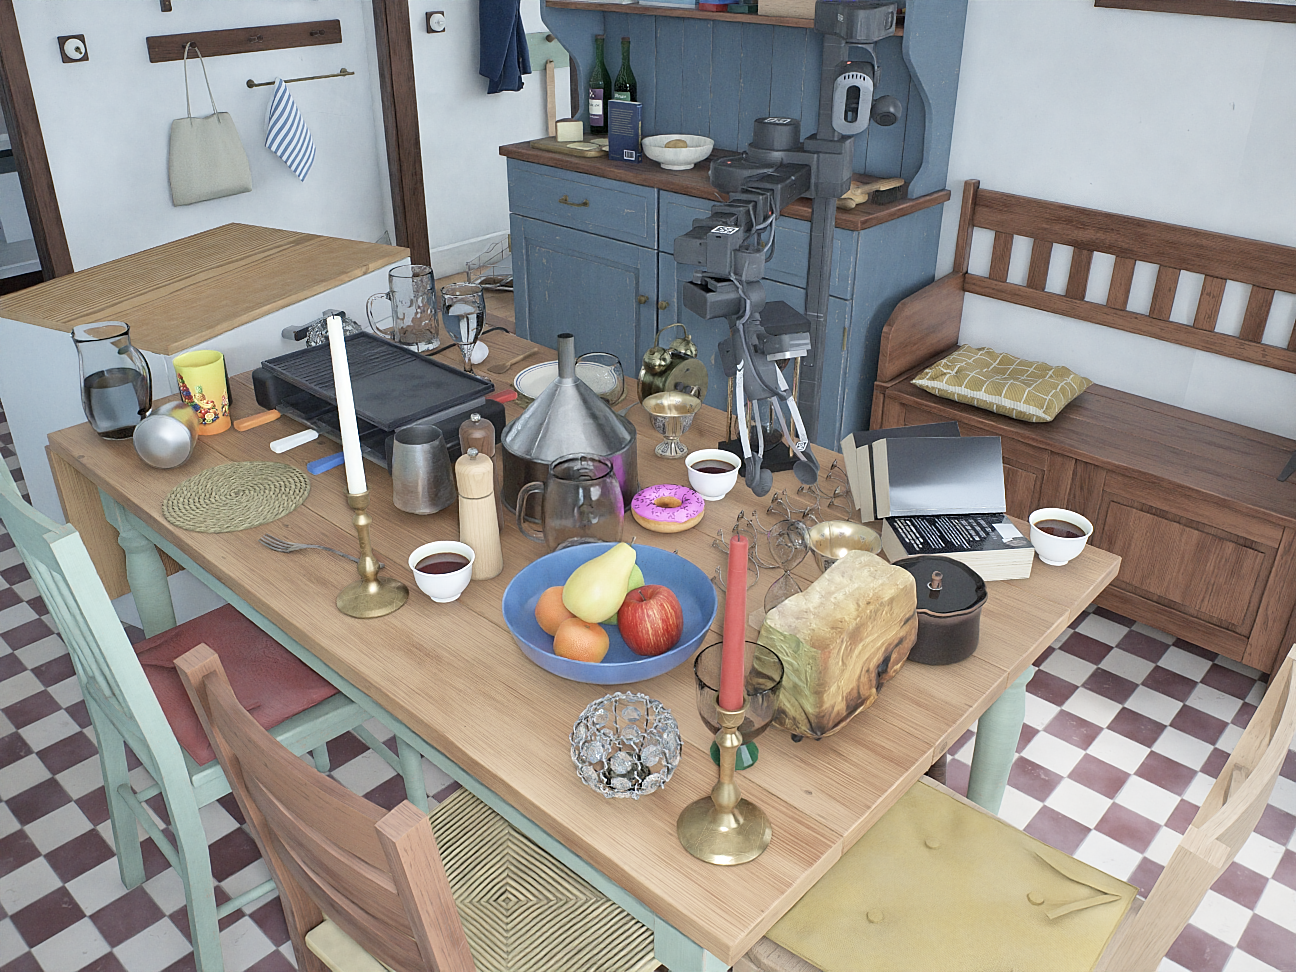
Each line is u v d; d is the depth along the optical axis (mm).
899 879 1323
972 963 1221
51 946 1782
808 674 1075
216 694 1040
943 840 1388
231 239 2772
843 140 1876
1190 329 2548
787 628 1087
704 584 1291
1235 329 2499
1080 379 2648
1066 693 2389
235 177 4074
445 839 1416
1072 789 2125
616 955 1259
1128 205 2570
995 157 2756
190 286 2424
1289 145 2287
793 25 2722
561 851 1175
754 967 1268
